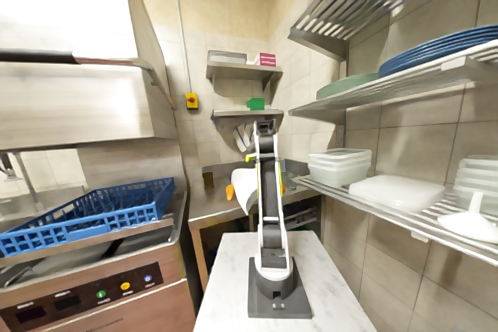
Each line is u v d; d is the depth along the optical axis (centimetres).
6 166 71.5
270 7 115.2
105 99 41.6
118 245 83.7
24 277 51.3
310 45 58.9
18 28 33.2
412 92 43.5
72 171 94.3
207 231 136.8
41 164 88.1
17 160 77.0
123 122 44.1
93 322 50.3
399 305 60.5
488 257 21.0
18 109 35.6
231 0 110.9
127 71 42.3
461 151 40.5
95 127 41.9
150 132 47.1
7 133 35.5
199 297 86.4
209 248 140.6
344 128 72.4
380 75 33.7
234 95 124.4
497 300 37.5
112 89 41.8
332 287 33.1
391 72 31.2
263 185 40.5
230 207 69.4
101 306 50.4
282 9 102.4
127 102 43.6
